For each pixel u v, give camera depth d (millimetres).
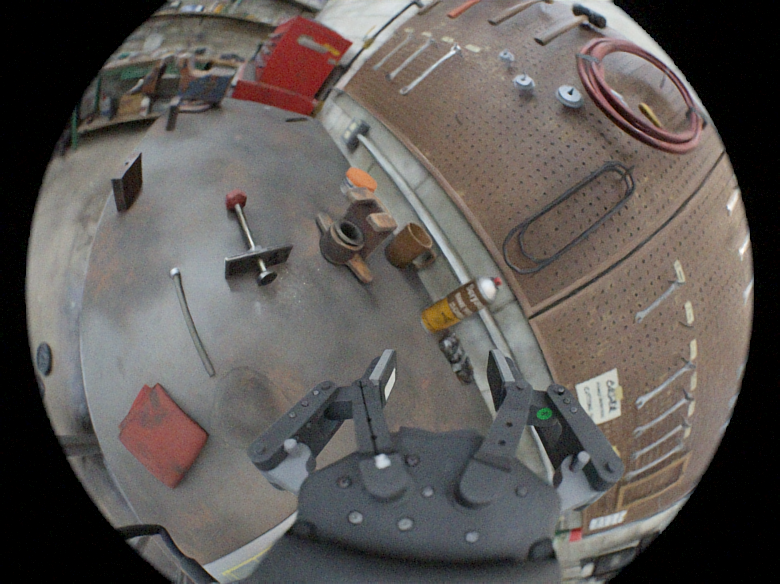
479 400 470
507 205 390
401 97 491
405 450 58
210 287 216
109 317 87
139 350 112
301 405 81
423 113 462
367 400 86
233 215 286
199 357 170
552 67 191
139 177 137
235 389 184
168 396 111
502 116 335
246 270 258
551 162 299
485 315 470
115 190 87
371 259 474
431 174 522
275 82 561
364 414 71
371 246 392
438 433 65
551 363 365
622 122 115
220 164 302
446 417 371
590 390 294
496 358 108
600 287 279
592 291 293
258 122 462
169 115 177
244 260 236
